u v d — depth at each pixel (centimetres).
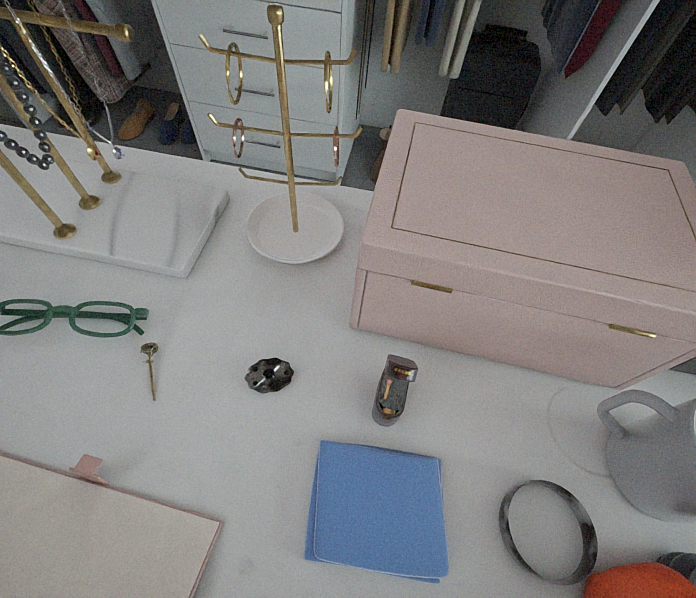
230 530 27.1
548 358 32.4
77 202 41.5
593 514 29.1
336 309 38.0
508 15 159.8
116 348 34.3
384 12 167.8
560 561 27.2
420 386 34.0
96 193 42.5
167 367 33.6
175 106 203.5
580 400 34.2
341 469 28.5
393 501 27.5
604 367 31.5
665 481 25.6
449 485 29.6
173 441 30.2
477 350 34.2
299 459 30.0
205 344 35.0
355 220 45.2
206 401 32.1
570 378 34.6
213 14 129.5
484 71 157.1
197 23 133.0
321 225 43.7
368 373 34.4
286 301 38.2
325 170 176.4
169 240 39.3
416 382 34.2
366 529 26.5
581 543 27.9
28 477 27.5
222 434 30.7
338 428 31.5
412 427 31.9
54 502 26.6
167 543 25.6
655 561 27.5
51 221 37.2
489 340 32.2
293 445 30.6
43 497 26.7
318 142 164.3
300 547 26.8
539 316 27.7
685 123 163.3
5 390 31.6
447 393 33.8
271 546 26.7
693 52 130.4
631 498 29.0
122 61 160.3
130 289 37.9
